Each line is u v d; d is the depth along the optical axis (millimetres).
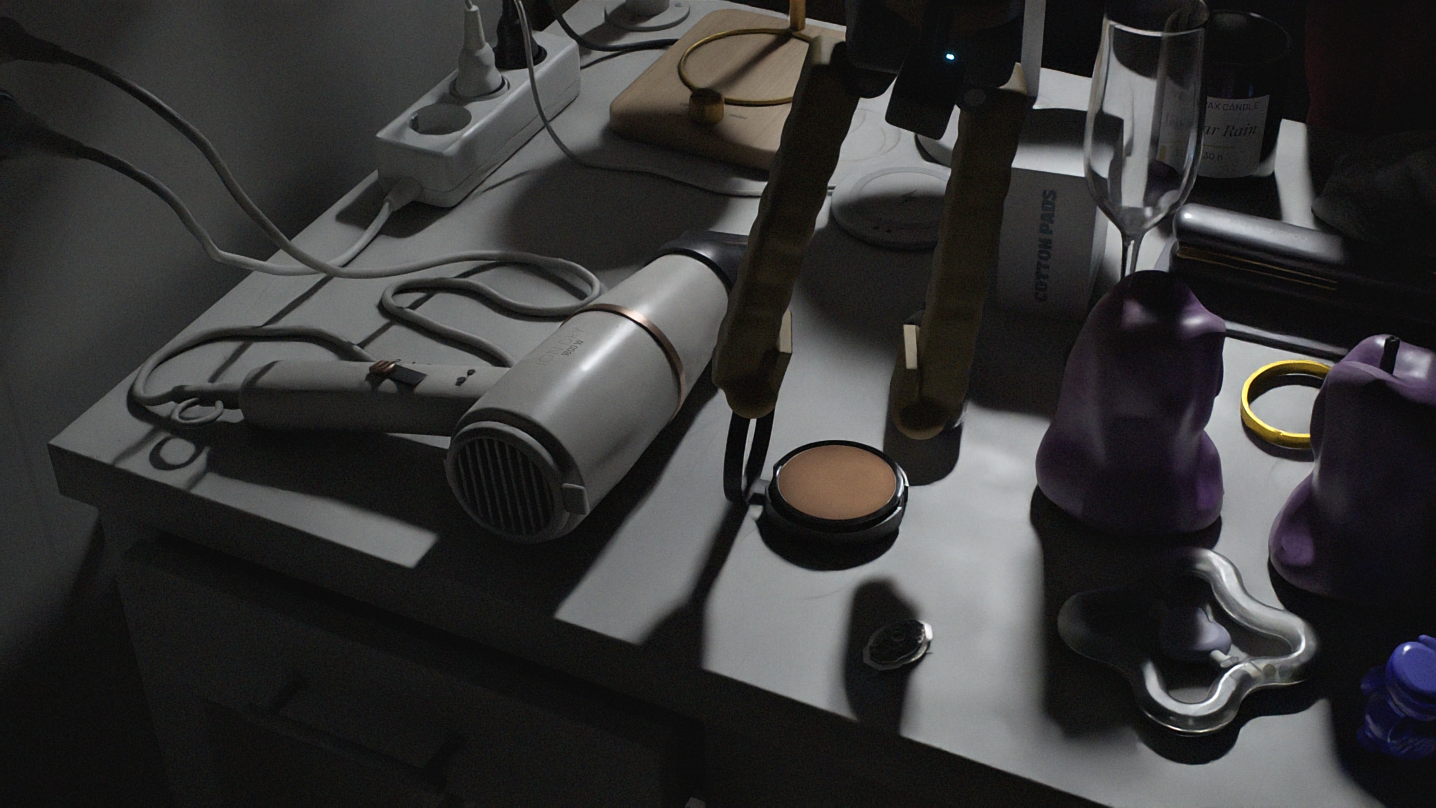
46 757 1239
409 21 1386
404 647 1046
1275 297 1196
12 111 1032
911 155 1340
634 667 996
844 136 903
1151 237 1259
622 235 1272
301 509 1072
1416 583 977
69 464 1119
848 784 991
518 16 1351
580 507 999
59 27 1091
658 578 1025
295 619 1064
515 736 1031
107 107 1140
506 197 1309
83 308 1165
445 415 1074
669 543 1045
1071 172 1138
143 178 1011
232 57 1227
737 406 997
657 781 999
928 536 1046
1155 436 1011
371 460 1102
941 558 1033
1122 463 1024
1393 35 1292
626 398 1040
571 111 1394
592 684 1085
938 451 1100
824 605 1007
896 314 1200
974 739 936
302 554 1068
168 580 1095
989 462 1092
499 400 1012
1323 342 1164
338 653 1061
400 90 1398
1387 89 1326
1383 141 1286
